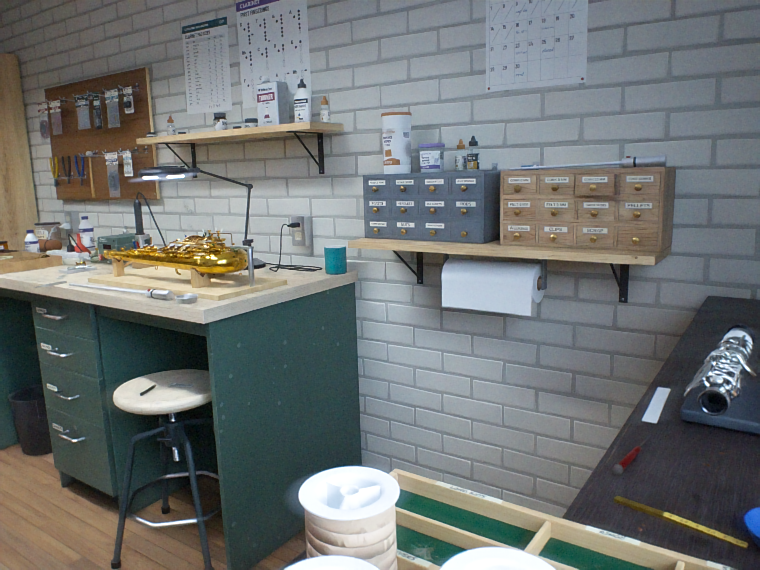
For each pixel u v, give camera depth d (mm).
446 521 572
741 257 1519
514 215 1665
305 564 370
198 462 2453
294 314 1964
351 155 2154
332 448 2191
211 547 2002
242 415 1808
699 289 1586
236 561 1834
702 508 586
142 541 2043
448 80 1890
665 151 1575
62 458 2330
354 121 2122
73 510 2245
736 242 1517
